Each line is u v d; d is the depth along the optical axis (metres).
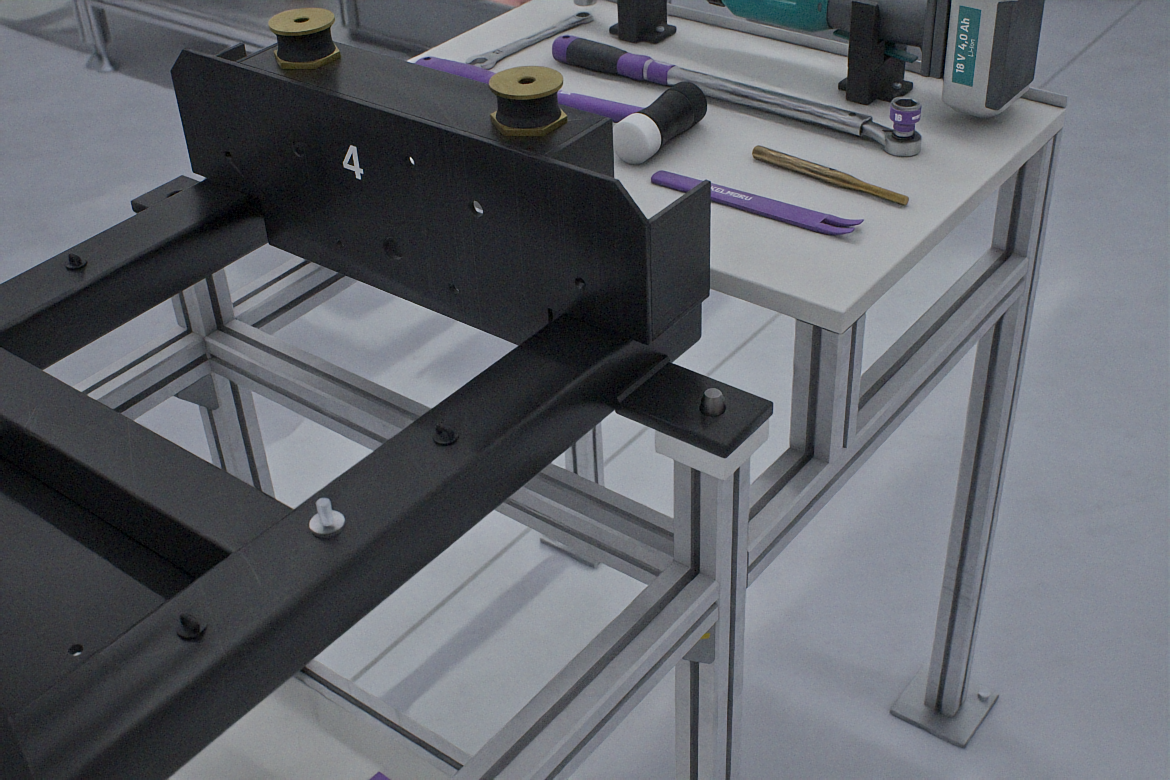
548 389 0.894
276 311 1.355
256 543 0.785
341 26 3.080
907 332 1.231
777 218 1.116
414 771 1.413
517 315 0.996
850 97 1.293
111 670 0.710
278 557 0.775
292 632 0.753
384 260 1.063
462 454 0.843
